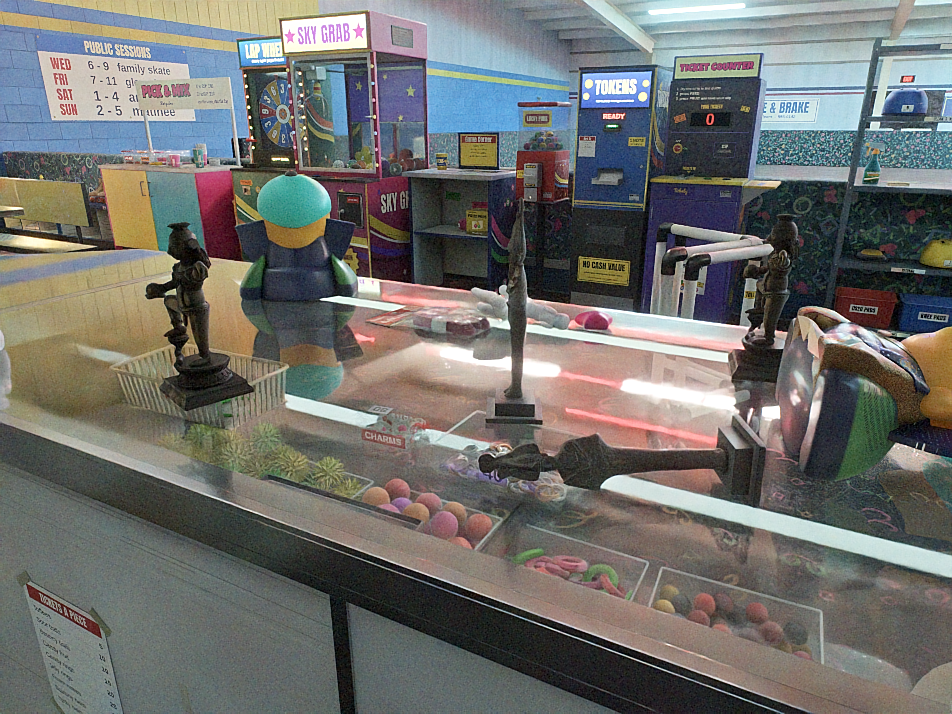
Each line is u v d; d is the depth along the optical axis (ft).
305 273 3.293
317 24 14.159
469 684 1.402
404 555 1.365
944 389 1.498
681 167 12.928
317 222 3.285
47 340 12.699
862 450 1.514
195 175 18.144
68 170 23.842
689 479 7.767
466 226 15.031
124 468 1.725
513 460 1.587
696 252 7.546
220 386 2.124
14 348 12.249
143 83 20.313
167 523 1.721
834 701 1.049
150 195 19.267
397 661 1.493
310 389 10.377
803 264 13.441
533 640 1.232
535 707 1.330
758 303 2.395
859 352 1.510
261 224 3.294
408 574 1.334
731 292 13.070
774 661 1.127
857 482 7.705
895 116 11.197
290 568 1.527
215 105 19.207
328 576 1.464
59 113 27.122
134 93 29.850
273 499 1.610
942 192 11.211
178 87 19.677
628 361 11.603
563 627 1.184
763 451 1.482
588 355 11.900
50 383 10.609
